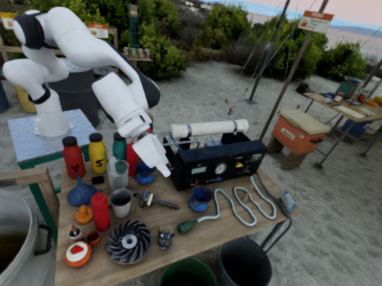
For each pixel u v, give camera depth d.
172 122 2.964
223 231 0.825
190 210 0.881
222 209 0.914
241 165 0.972
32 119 1.176
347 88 2.582
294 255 1.600
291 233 1.761
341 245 1.746
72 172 0.887
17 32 0.620
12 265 0.641
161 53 4.319
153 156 0.475
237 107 3.815
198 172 0.903
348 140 3.360
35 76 0.889
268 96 4.629
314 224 1.881
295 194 2.164
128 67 0.623
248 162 1.029
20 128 1.094
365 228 1.944
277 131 2.469
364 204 2.217
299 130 2.194
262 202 0.987
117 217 0.798
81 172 0.912
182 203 0.904
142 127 0.539
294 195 2.150
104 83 0.510
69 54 0.602
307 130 2.112
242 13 9.063
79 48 0.592
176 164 0.902
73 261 0.603
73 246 0.619
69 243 0.692
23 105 2.524
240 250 1.327
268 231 1.739
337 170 2.664
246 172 1.080
